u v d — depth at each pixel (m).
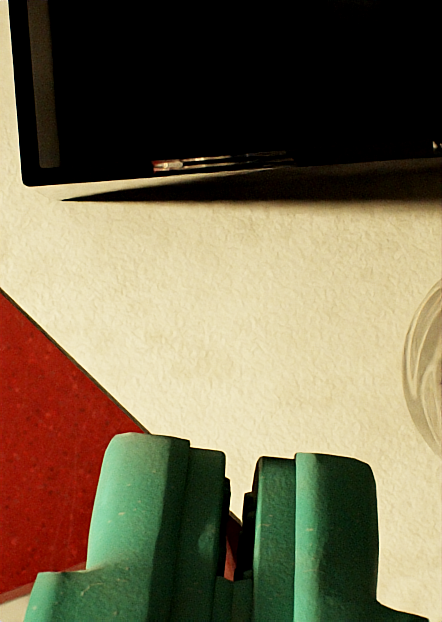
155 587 0.135
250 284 0.322
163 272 0.321
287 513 0.147
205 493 0.149
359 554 0.143
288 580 0.139
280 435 0.323
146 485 0.148
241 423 0.322
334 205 0.322
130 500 0.146
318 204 0.322
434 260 0.323
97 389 1.222
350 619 0.134
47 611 0.131
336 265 0.322
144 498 0.146
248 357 0.322
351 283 0.322
